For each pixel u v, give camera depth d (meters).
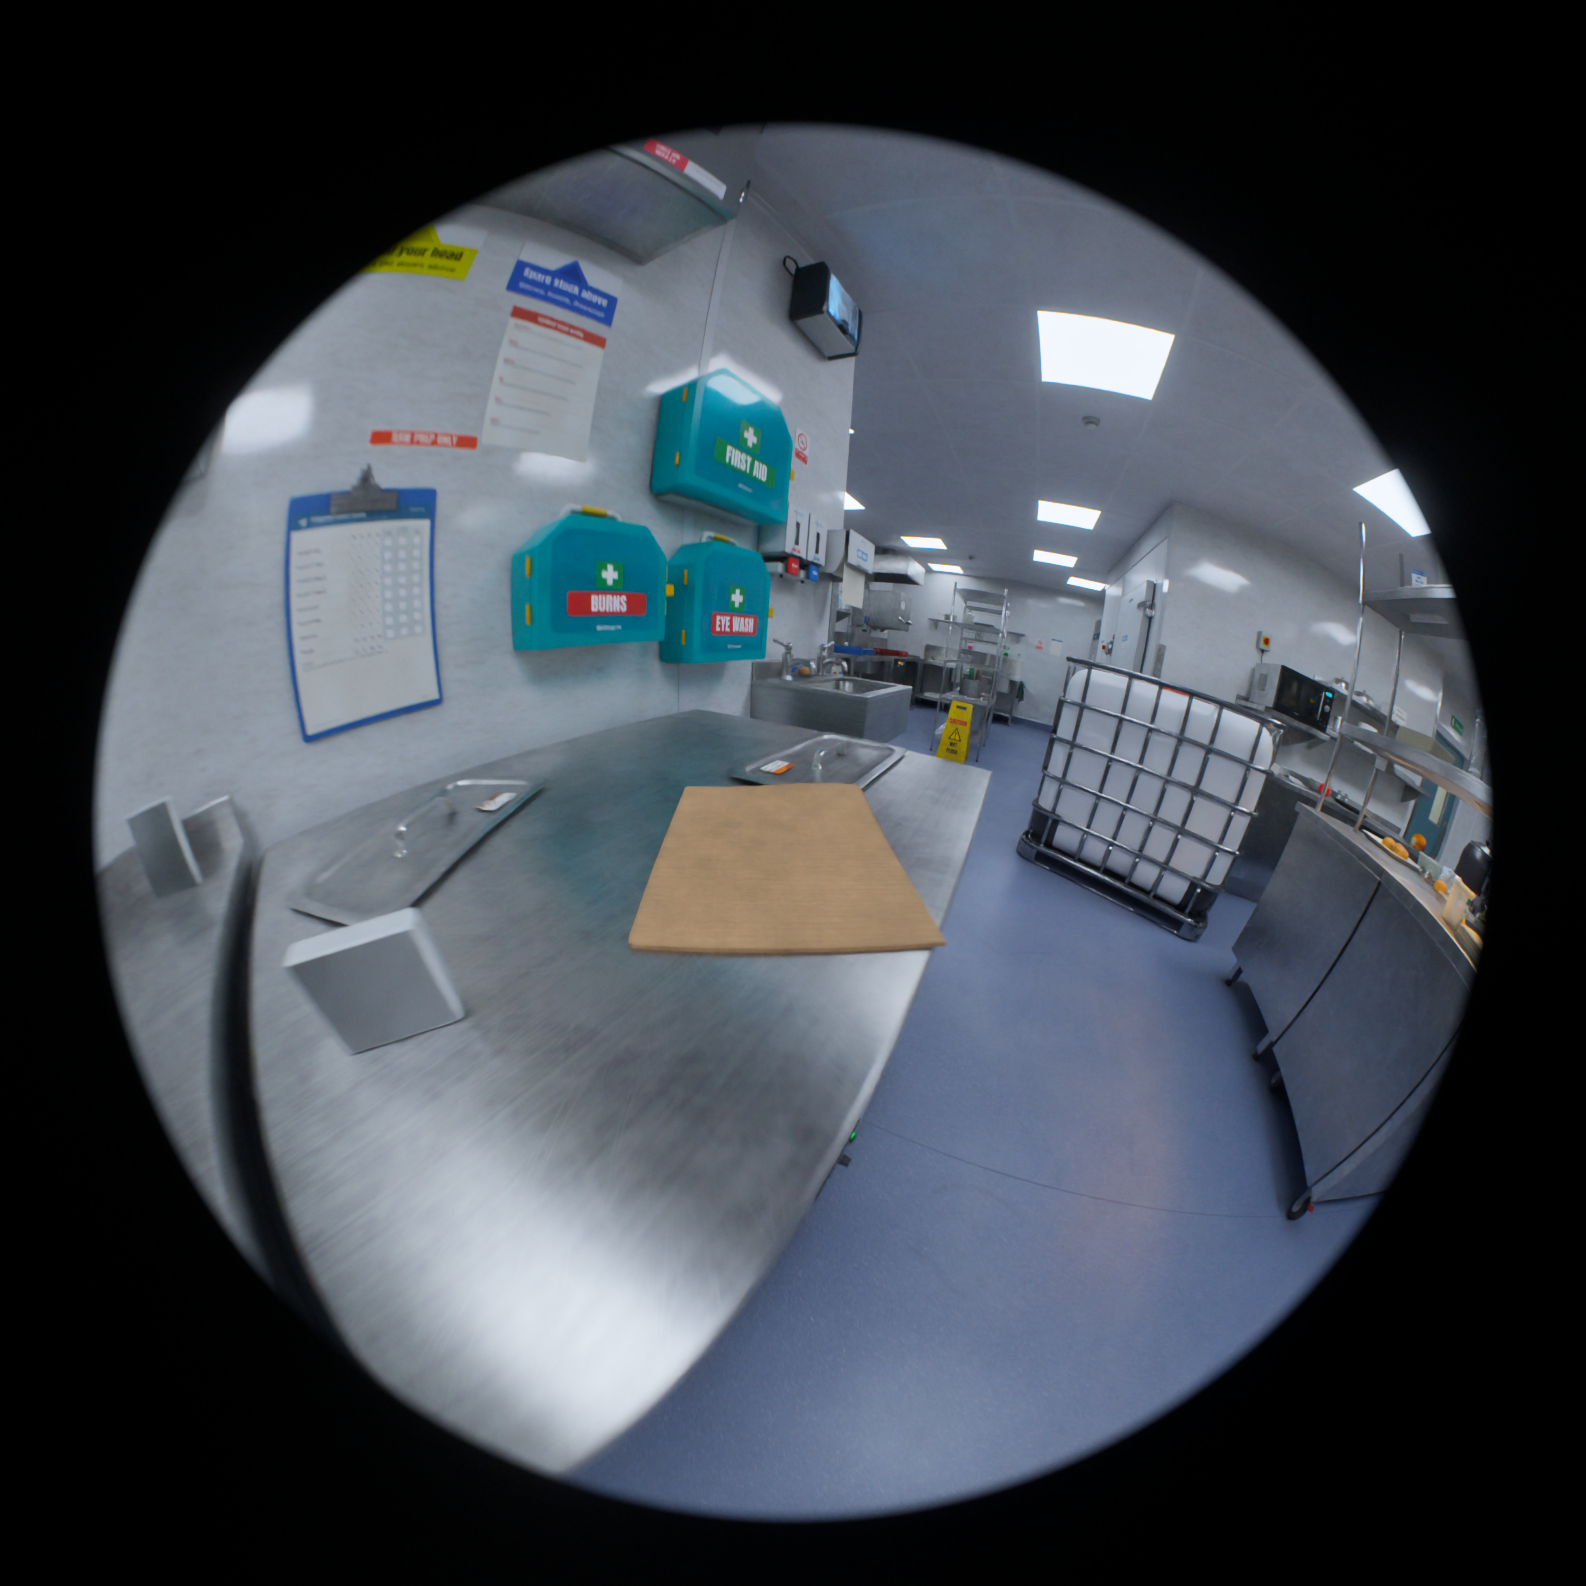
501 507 0.443
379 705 0.391
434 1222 0.077
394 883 0.263
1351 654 1.072
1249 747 1.150
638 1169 0.128
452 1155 0.107
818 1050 0.194
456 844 0.333
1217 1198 0.451
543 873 0.312
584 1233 0.097
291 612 0.232
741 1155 0.140
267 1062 0.089
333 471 0.195
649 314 0.418
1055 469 1.898
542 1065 0.163
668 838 0.376
